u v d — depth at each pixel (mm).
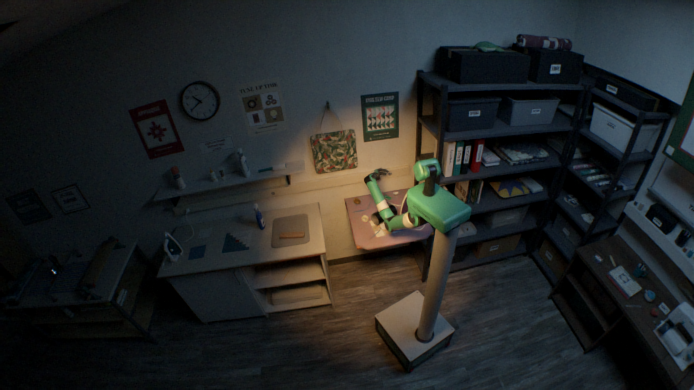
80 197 2145
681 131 1200
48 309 2230
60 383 2079
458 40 1915
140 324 2520
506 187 2500
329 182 2504
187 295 2366
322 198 2647
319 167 2385
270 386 2225
